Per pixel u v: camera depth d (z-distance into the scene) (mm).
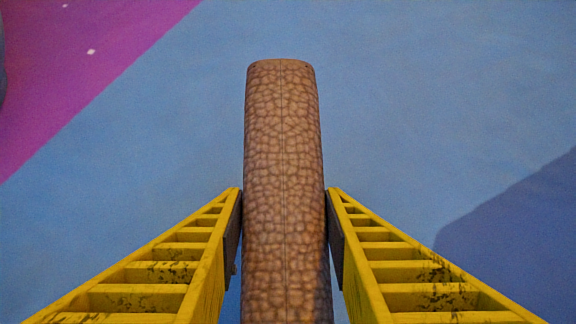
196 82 308
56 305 81
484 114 300
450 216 265
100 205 263
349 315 109
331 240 141
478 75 316
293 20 337
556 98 308
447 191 273
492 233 260
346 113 298
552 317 238
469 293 87
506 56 326
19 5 340
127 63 314
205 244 110
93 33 327
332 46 326
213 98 301
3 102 297
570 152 288
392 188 273
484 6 350
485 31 337
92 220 259
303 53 322
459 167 281
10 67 311
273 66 174
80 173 273
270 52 322
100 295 87
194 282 90
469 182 276
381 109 300
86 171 274
